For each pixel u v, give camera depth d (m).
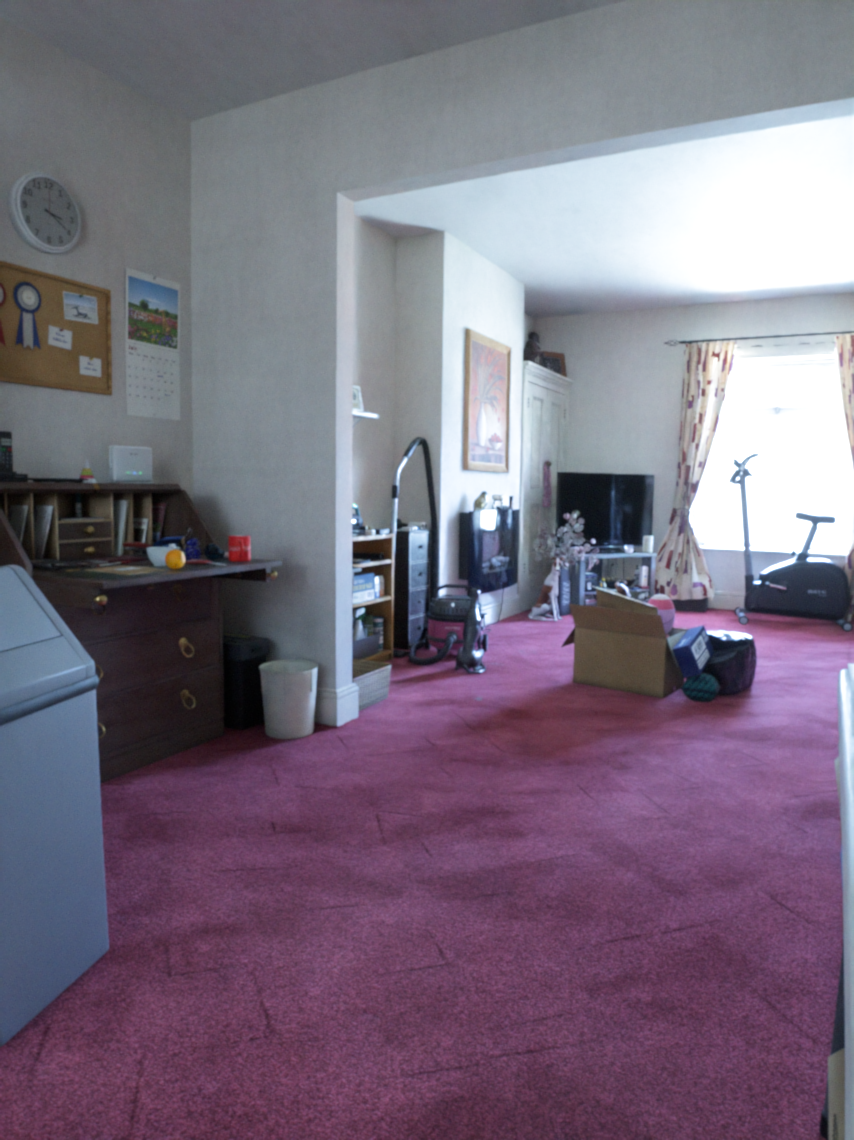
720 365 6.435
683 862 2.090
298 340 3.185
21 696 1.355
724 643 3.912
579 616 3.982
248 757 2.873
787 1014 1.461
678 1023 1.440
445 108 2.790
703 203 4.245
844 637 5.436
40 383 2.787
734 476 5.844
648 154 3.635
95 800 1.568
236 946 1.675
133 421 3.199
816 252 5.043
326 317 3.111
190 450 3.498
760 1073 1.306
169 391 3.358
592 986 1.553
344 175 3.013
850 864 0.565
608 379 6.980
